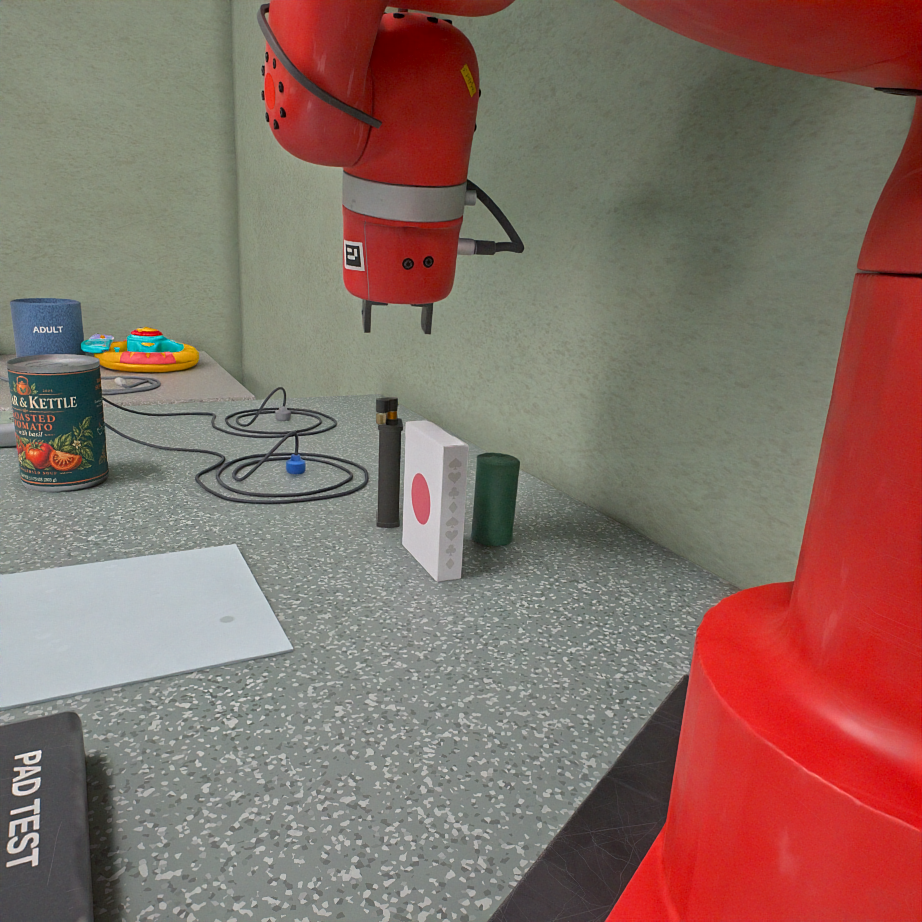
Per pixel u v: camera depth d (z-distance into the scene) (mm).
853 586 164
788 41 106
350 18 350
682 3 103
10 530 527
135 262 1717
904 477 151
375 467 715
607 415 610
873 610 160
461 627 428
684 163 512
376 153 423
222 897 247
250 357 1797
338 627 421
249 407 928
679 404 536
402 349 973
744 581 497
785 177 442
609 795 250
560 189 640
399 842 274
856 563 163
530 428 716
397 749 323
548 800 298
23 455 599
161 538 527
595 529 588
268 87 403
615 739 337
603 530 586
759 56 115
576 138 614
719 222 490
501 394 758
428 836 277
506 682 377
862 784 150
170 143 1682
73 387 590
